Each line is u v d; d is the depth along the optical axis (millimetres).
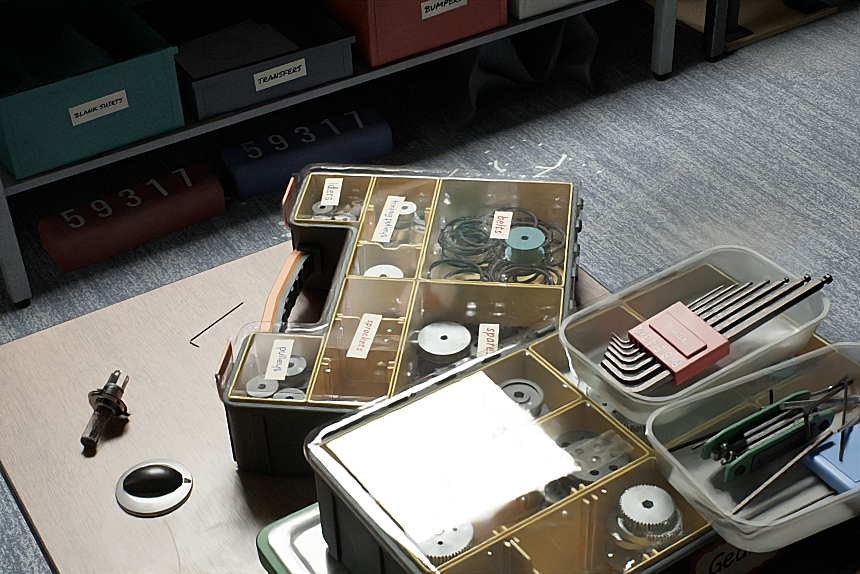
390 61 3070
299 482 1332
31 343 1522
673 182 3095
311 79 2979
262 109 2940
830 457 956
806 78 3459
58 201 3126
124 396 1444
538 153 3217
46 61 2969
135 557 1262
